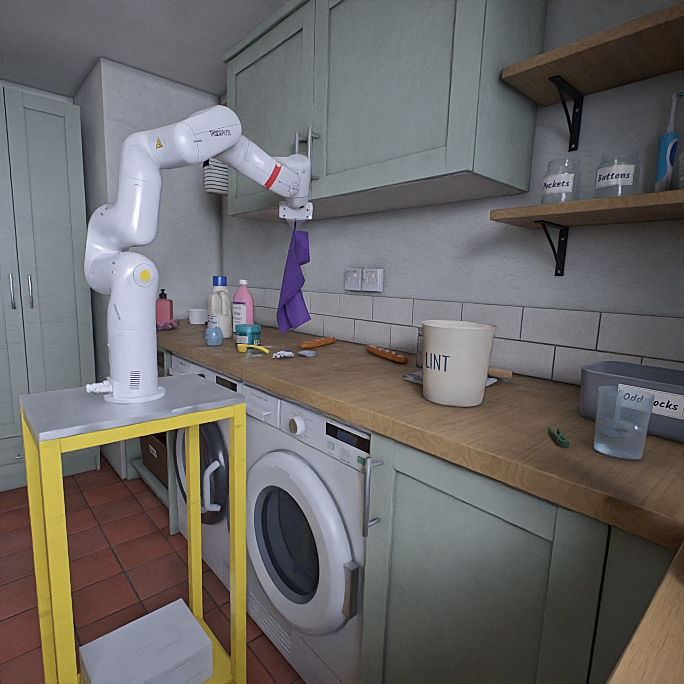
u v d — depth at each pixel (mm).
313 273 1938
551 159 1134
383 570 880
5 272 2065
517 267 1227
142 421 820
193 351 1489
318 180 1385
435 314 1442
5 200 2028
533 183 1174
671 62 892
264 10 1650
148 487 2311
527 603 656
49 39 1909
